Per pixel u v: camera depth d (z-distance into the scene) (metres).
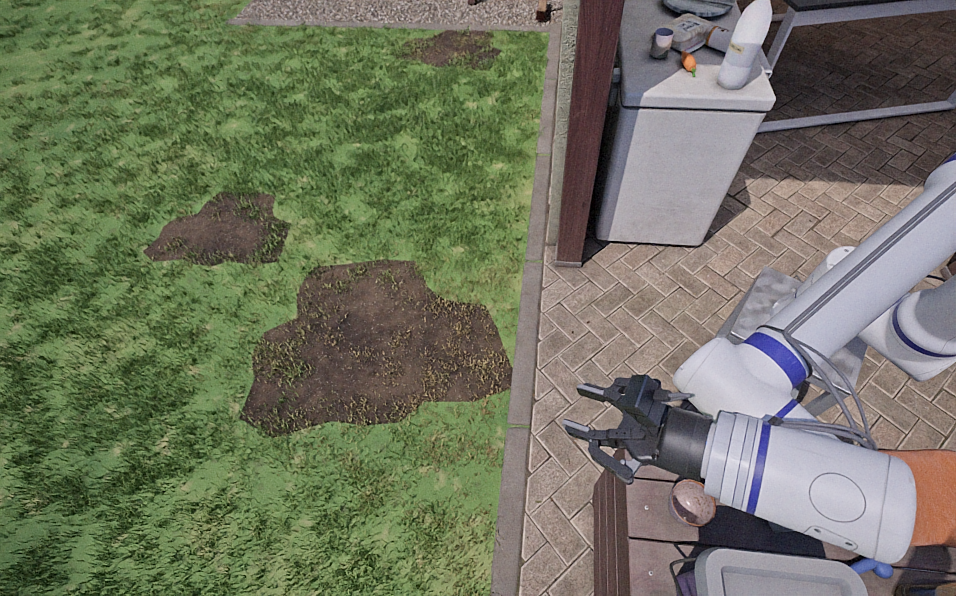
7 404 1.895
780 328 0.610
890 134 2.772
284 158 2.764
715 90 1.616
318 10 3.964
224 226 2.470
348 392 1.893
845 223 2.361
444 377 1.922
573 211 1.918
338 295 2.183
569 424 0.578
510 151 2.749
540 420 1.795
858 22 3.586
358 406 1.857
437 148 2.786
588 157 1.679
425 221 2.427
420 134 2.865
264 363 1.982
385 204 2.529
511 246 2.314
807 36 3.479
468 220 2.444
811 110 2.931
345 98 3.124
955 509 0.883
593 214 2.447
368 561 1.512
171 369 1.955
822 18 2.266
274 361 1.986
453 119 2.985
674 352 1.953
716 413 0.596
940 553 0.878
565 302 2.117
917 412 1.776
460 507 1.620
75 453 1.774
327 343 2.031
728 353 0.607
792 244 2.285
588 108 1.514
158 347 2.032
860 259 0.622
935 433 1.727
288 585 1.493
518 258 2.289
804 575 0.651
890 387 1.838
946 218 0.608
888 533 0.397
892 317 1.072
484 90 3.159
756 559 0.662
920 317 0.993
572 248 2.118
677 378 0.633
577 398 1.847
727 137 1.725
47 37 3.790
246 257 2.338
